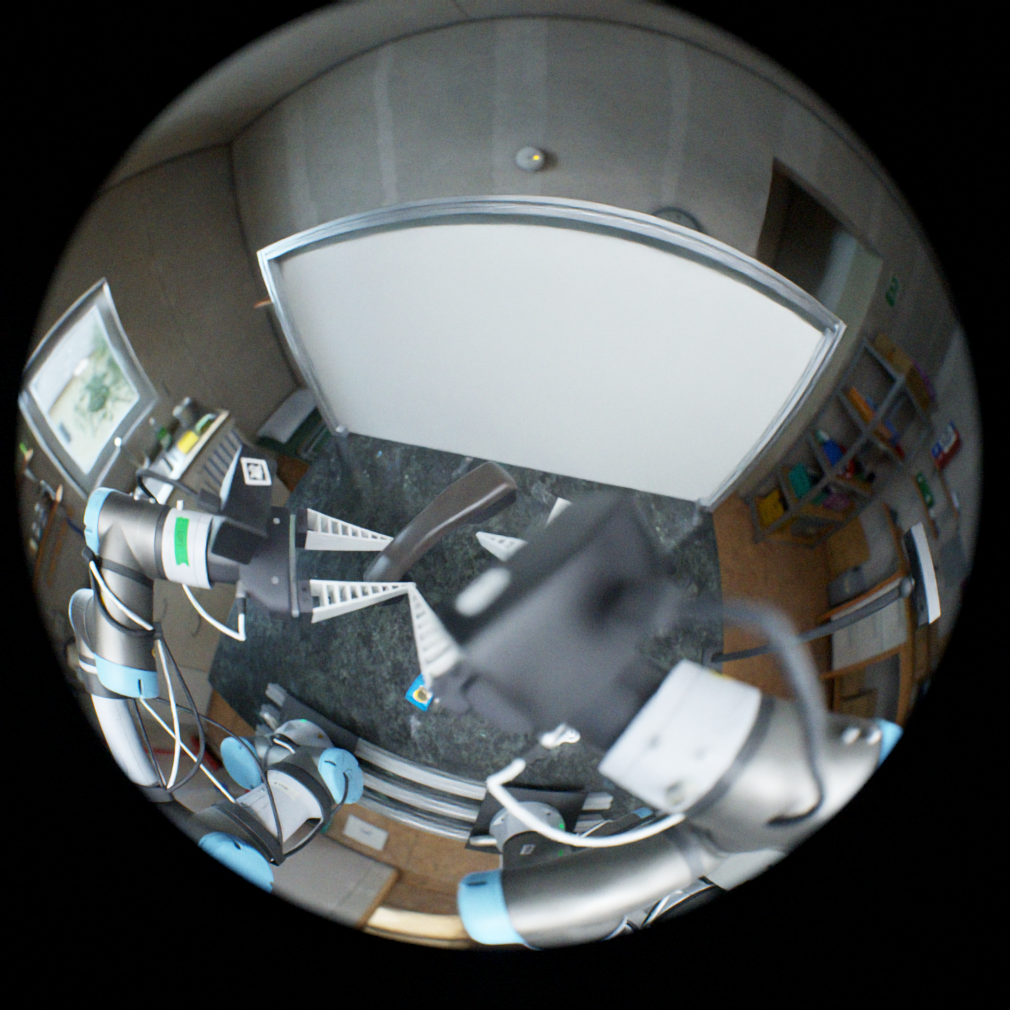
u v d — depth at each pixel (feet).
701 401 1.472
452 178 2.491
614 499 0.259
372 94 1.216
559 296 1.282
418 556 0.828
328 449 2.537
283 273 1.367
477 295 1.381
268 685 1.053
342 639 1.462
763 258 3.674
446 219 1.061
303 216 2.918
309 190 2.515
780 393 1.177
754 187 1.289
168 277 1.757
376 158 2.203
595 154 1.887
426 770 0.909
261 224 2.902
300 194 2.547
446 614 0.232
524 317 1.425
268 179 2.117
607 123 1.468
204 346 3.302
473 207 0.930
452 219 1.058
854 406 2.105
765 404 1.283
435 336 1.645
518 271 1.227
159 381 2.402
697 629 1.477
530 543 0.286
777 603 3.718
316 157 2.010
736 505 5.472
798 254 2.596
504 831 0.538
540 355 1.588
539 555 0.247
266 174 2.011
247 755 0.371
